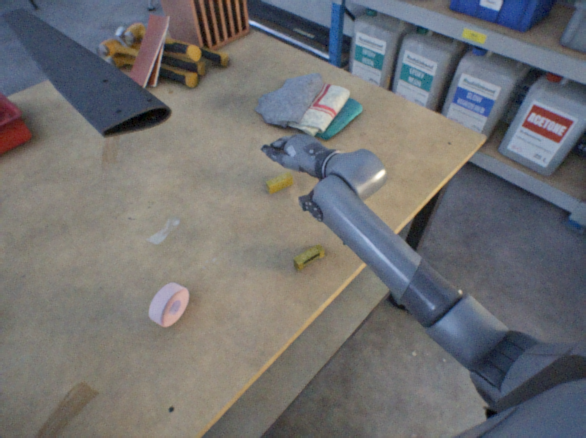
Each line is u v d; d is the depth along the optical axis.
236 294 0.674
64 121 1.002
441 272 1.743
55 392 0.575
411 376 1.456
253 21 2.941
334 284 0.684
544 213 1.953
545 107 1.725
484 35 1.663
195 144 0.935
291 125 0.956
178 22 1.174
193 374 0.589
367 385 1.438
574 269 1.742
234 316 0.648
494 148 2.052
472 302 0.476
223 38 1.238
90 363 0.602
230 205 0.807
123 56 1.148
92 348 0.617
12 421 0.550
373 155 0.576
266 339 0.622
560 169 1.943
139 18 3.471
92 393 0.573
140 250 0.737
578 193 1.838
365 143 0.928
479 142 0.924
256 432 1.063
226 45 1.249
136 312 0.655
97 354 0.610
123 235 0.761
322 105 0.945
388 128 0.963
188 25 1.149
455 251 1.814
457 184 2.092
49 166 0.893
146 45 1.077
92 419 0.551
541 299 1.650
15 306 0.666
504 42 1.623
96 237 0.759
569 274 1.726
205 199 0.819
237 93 1.072
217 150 0.919
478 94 1.909
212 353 0.609
